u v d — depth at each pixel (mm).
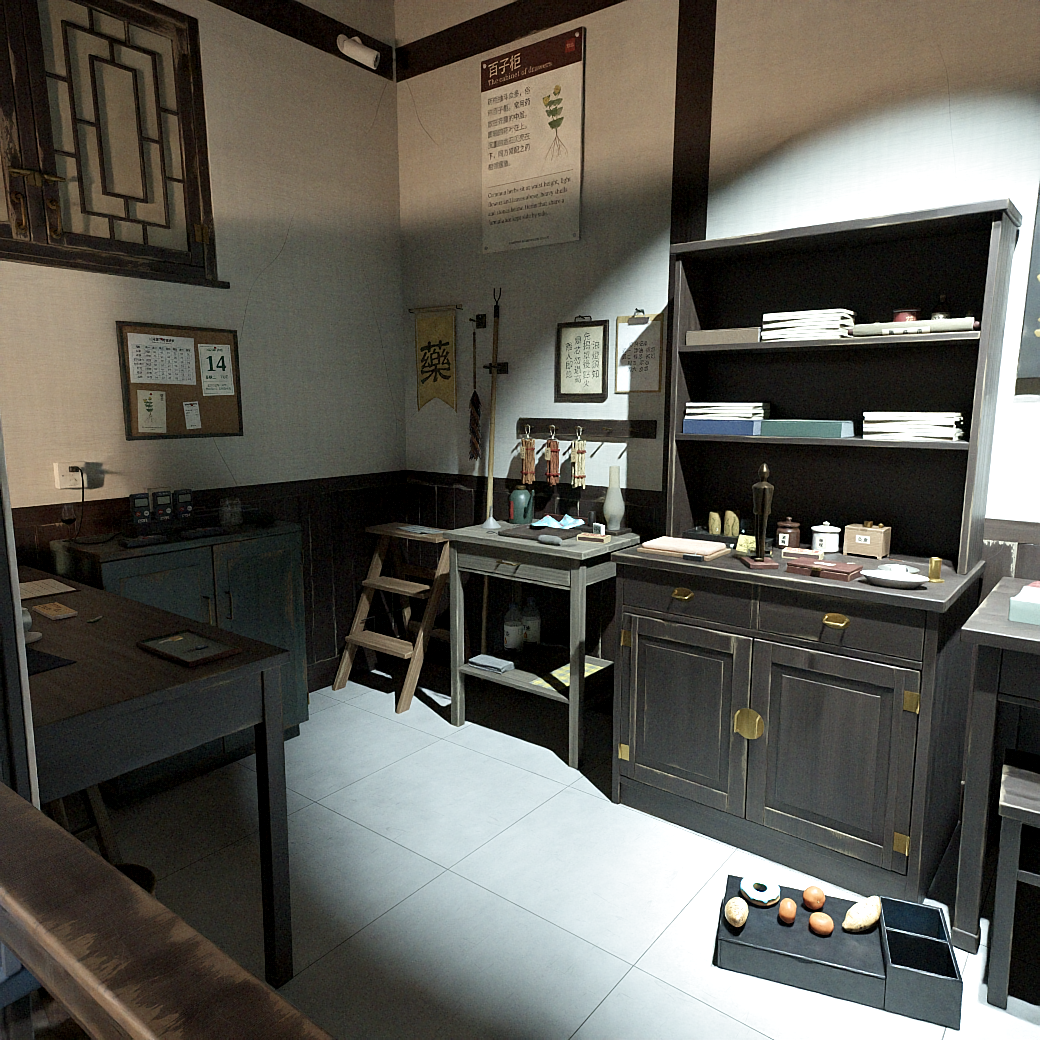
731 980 1809
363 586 3705
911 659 1959
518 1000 1747
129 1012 323
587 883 2155
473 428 3439
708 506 2845
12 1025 734
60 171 2565
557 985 1790
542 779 2729
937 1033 1675
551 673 3047
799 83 2513
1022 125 2178
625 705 2494
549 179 3098
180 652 1665
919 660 1940
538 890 2124
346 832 2404
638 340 2964
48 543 2613
